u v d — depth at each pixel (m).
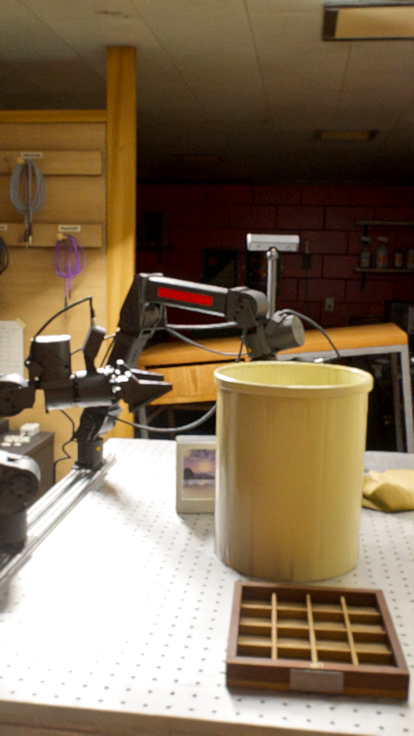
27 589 1.060
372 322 5.635
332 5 1.902
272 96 2.994
